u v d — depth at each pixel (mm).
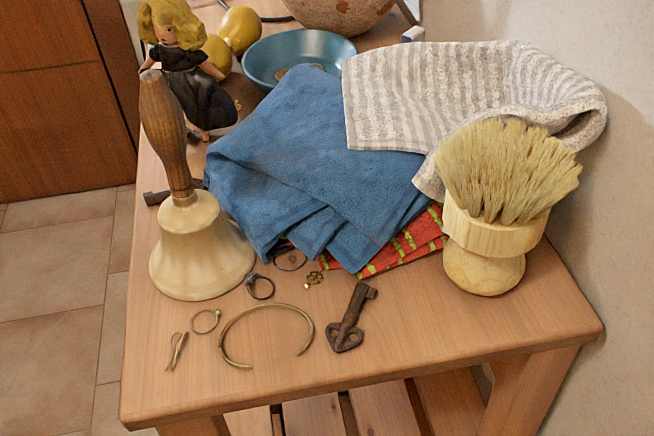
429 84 487
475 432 584
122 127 1589
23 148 1581
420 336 374
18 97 1473
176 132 339
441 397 614
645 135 327
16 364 1313
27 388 1267
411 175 415
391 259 409
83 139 1594
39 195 1702
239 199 425
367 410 608
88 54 1426
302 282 411
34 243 1588
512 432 500
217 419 409
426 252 414
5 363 1316
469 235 345
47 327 1382
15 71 1423
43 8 1330
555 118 341
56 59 1420
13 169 1623
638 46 321
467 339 370
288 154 422
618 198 362
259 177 434
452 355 364
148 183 500
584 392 447
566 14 386
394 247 411
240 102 583
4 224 1651
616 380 399
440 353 364
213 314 396
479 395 613
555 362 419
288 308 395
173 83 488
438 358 364
